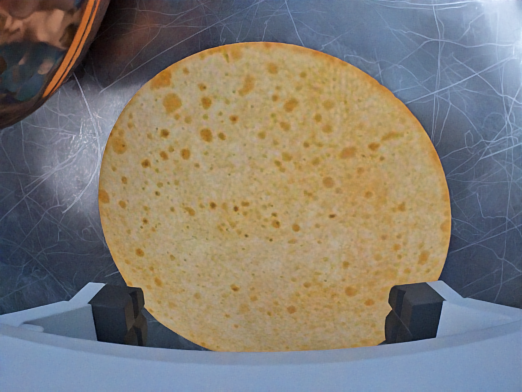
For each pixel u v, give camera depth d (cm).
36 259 24.8
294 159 17.5
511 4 12.7
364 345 20.1
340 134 16.6
